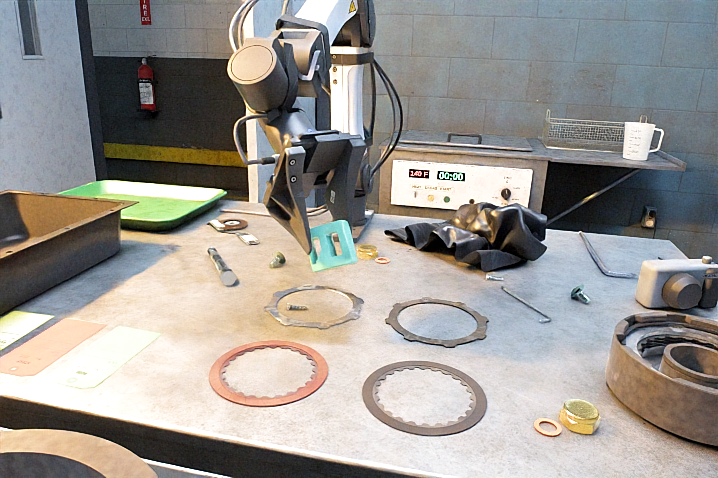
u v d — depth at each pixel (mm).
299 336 631
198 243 932
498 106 2726
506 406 513
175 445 474
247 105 628
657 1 2424
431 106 2798
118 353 580
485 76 2694
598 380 560
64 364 555
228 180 5006
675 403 463
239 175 4965
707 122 2536
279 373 556
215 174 5016
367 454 445
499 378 559
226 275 759
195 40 4649
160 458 483
